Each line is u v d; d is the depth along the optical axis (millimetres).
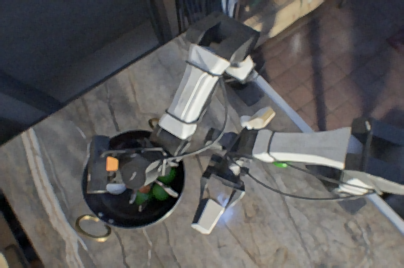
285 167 722
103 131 775
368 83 1703
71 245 691
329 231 673
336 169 705
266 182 714
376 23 1821
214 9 1032
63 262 681
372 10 1851
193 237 683
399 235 663
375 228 670
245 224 687
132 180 431
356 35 1803
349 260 653
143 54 1820
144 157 429
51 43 1279
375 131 323
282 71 1753
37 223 710
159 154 450
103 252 683
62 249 689
